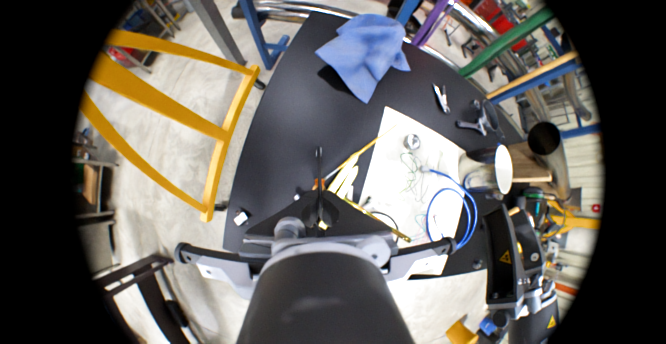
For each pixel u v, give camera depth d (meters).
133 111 0.707
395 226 0.255
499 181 0.241
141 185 0.729
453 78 0.321
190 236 0.823
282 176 0.231
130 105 0.689
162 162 0.804
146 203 0.734
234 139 0.944
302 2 0.562
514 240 0.065
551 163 0.163
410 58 0.296
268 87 0.236
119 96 0.615
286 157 0.234
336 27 0.269
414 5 0.360
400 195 0.263
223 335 0.756
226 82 0.949
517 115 1.773
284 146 0.235
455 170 0.292
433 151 0.283
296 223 0.066
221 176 0.912
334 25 0.268
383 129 0.266
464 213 0.292
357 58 0.233
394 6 1.170
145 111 0.757
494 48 0.317
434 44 1.383
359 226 0.084
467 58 1.519
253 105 0.982
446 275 0.275
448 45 1.441
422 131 0.282
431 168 0.280
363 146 0.257
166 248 0.752
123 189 0.651
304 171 0.238
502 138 0.354
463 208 0.292
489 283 0.063
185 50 0.292
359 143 0.256
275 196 0.227
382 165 0.261
